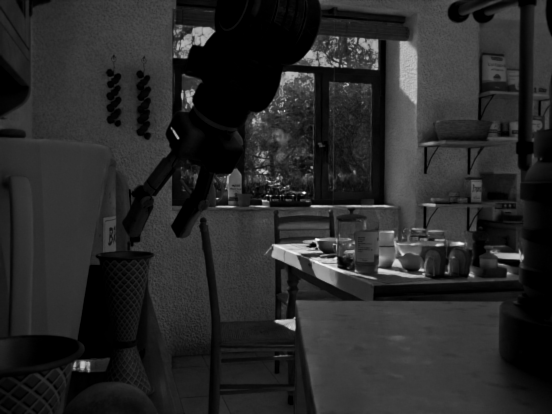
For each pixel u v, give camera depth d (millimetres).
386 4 3809
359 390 495
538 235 562
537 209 568
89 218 390
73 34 3341
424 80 3887
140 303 484
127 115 3424
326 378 525
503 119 4306
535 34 4358
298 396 841
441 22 3908
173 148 477
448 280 1920
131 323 480
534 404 466
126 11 3411
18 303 318
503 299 1897
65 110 3340
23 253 313
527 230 581
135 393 340
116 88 3361
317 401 470
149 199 497
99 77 3382
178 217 548
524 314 577
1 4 881
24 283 316
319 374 536
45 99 3313
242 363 3607
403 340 655
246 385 2333
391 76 4236
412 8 3854
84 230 386
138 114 3439
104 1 3379
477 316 777
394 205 4188
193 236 3768
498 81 4140
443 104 3925
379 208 4052
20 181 320
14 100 1156
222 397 3038
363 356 593
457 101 3950
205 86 456
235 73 437
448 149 3941
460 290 1895
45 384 195
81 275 394
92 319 537
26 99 1165
